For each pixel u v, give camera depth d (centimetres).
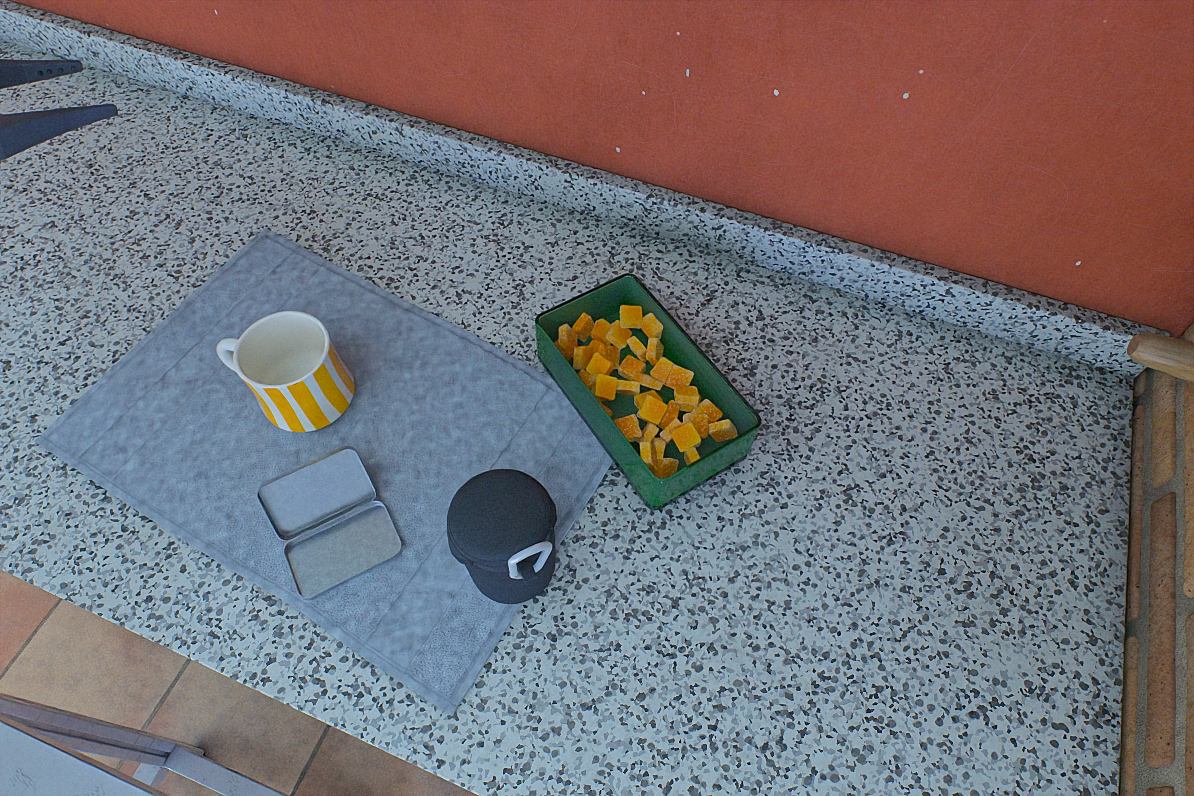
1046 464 72.7
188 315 81.0
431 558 67.2
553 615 65.1
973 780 58.6
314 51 87.9
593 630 64.4
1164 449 68.8
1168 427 69.4
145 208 89.8
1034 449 73.5
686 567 67.3
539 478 71.3
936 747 59.8
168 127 97.2
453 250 86.5
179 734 144.5
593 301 77.0
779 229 80.8
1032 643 64.0
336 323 80.6
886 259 78.6
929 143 67.7
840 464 72.6
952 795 58.0
